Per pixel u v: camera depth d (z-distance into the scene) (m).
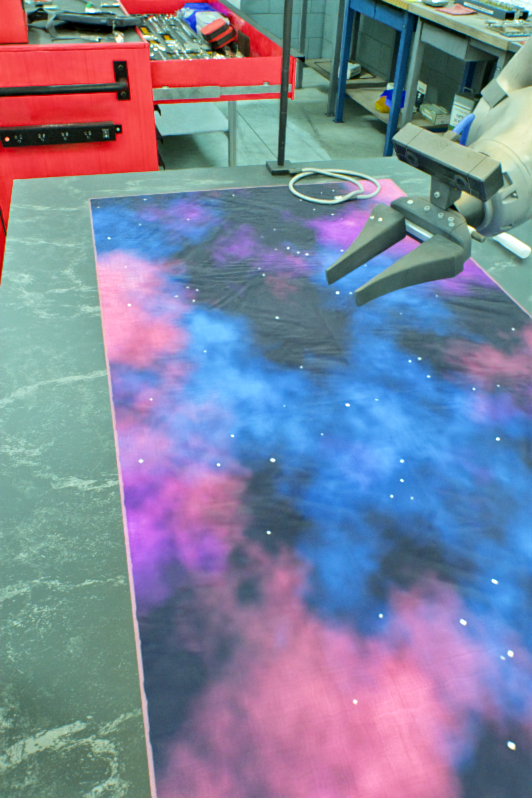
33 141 1.908
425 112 4.048
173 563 0.655
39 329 0.971
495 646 0.595
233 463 0.767
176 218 1.287
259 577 0.645
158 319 1.002
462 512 0.720
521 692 0.563
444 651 0.590
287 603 0.624
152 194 1.375
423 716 0.544
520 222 0.676
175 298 1.051
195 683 0.559
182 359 0.923
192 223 1.271
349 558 0.667
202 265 1.140
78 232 1.226
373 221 0.675
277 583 0.641
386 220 0.670
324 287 1.095
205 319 1.006
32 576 0.638
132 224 1.259
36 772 0.502
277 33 5.858
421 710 0.548
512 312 1.053
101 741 0.521
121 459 0.765
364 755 0.519
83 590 0.628
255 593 0.631
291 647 0.588
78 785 0.496
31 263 1.127
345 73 4.449
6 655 0.575
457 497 0.737
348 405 0.856
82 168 2.034
